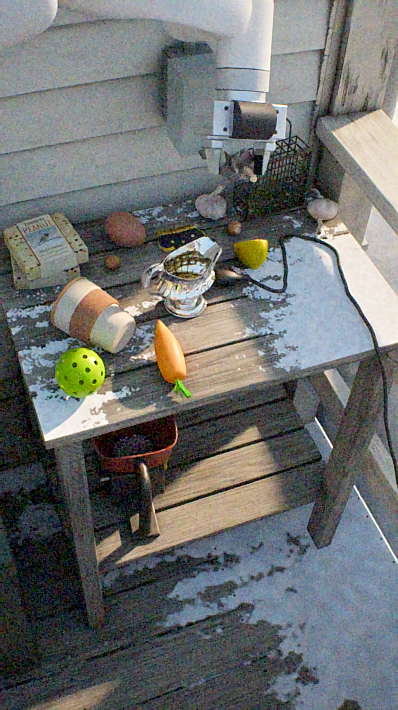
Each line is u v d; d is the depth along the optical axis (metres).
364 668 1.710
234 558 1.867
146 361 1.230
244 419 1.865
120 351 1.240
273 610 1.787
